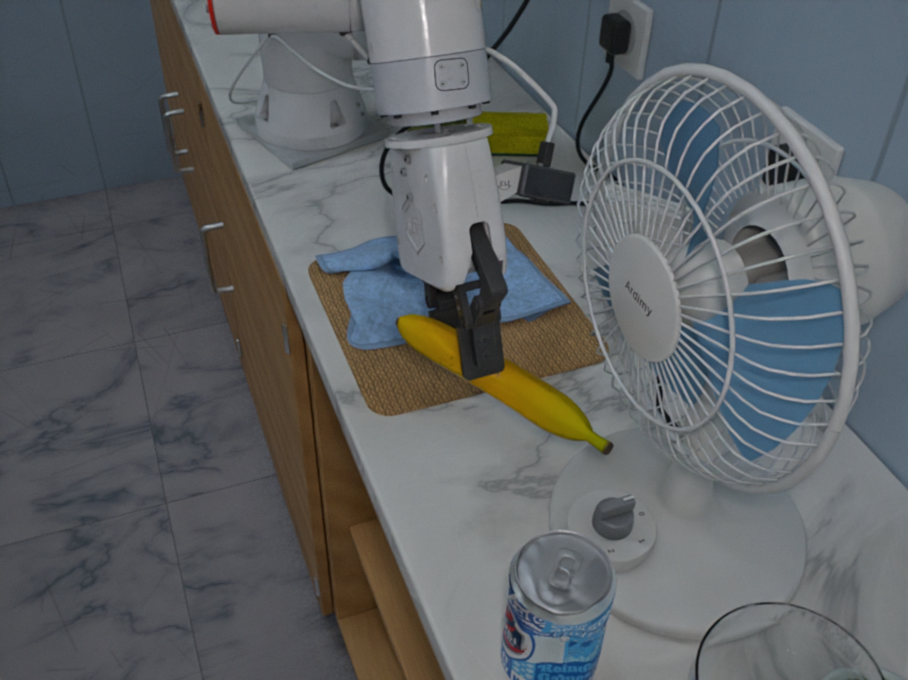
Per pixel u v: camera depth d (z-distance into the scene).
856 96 0.759
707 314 0.556
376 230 1.075
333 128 1.180
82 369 2.038
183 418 1.935
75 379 2.013
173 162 1.982
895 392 0.793
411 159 0.622
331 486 1.265
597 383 0.890
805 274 0.552
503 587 0.714
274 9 0.666
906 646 0.681
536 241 1.067
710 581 0.693
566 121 1.268
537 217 1.105
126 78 2.424
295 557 1.680
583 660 0.622
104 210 2.517
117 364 2.053
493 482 0.793
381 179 1.062
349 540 1.356
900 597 0.714
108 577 1.633
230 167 1.293
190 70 1.565
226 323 2.171
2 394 1.971
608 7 1.097
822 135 0.800
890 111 0.729
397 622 1.215
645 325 0.562
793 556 0.721
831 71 0.780
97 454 1.852
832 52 0.773
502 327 0.943
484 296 0.618
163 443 1.880
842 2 0.749
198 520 1.736
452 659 0.666
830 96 0.788
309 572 1.539
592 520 0.714
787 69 0.831
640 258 0.550
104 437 1.887
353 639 1.450
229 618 1.580
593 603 0.579
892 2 0.701
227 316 2.020
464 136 0.607
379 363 0.897
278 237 1.059
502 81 1.381
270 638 1.554
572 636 0.605
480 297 0.625
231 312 1.881
